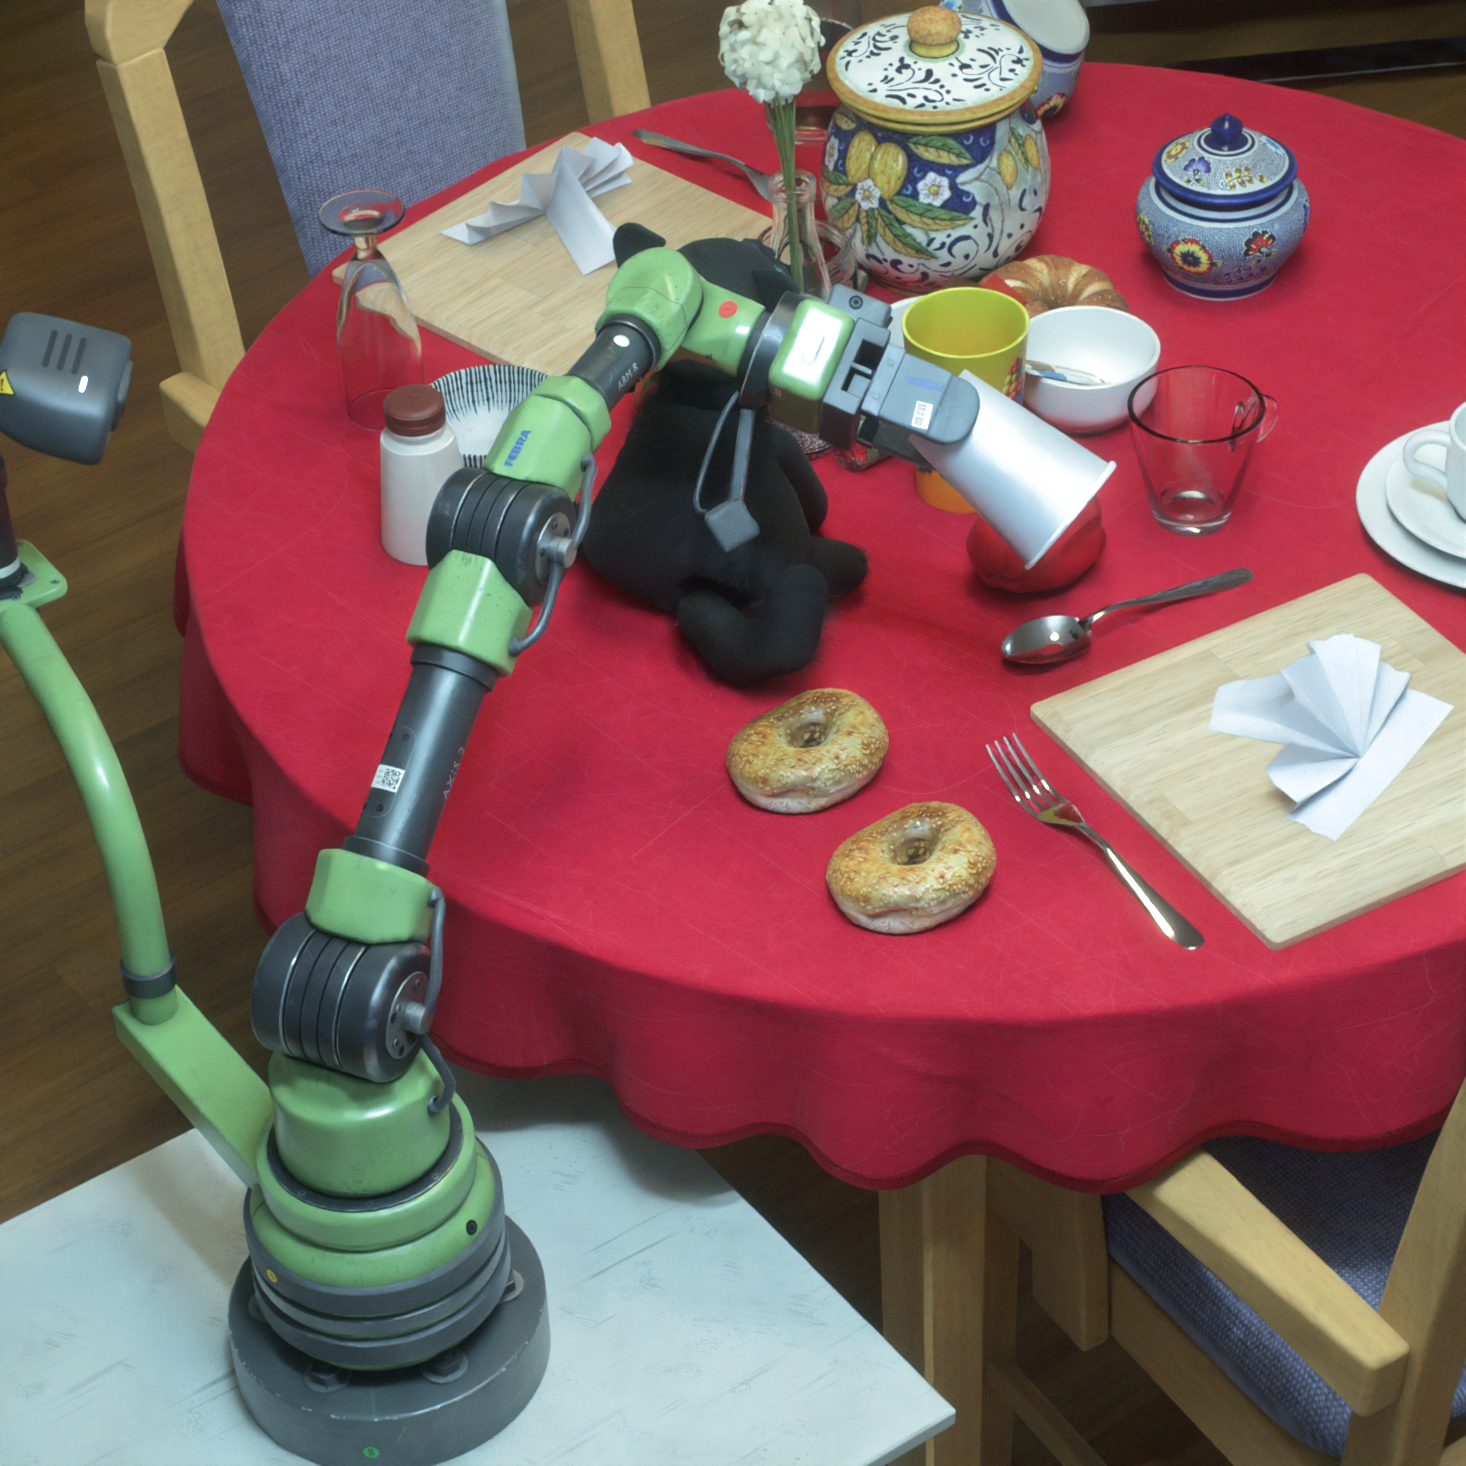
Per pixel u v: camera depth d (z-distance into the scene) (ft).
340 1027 6.388
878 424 7.129
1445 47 14.222
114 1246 7.326
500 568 6.544
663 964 6.986
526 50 14.661
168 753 11.435
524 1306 6.968
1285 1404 7.398
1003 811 7.288
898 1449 6.889
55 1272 7.280
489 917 7.121
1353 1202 7.657
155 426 12.777
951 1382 7.730
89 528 12.339
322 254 9.445
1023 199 8.508
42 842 11.137
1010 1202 8.134
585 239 8.776
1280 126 9.211
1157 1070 6.939
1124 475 8.126
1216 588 7.793
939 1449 7.834
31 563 7.252
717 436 7.053
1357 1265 7.538
